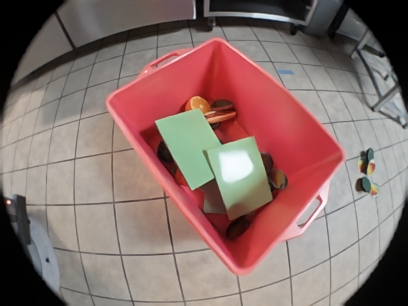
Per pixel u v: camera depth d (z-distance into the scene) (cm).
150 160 37.3
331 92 83.8
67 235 55.7
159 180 35.8
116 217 60.3
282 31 102.6
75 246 54.5
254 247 36.6
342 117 78.2
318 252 55.9
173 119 55.9
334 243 56.7
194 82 61.8
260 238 38.4
